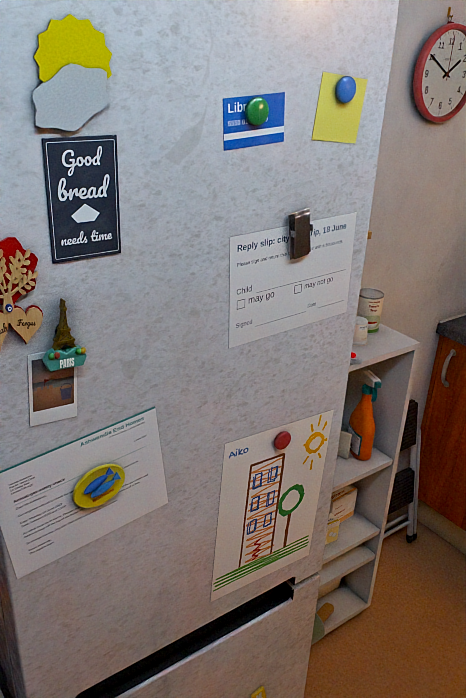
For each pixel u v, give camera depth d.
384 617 2.214
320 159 0.792
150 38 0.608
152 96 0.632
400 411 1.834
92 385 0.722
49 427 0.710
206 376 0.820
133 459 0.801
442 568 2.435
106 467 0.771
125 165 0.643
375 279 1.962
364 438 1.849
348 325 0.950
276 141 0.741
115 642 0.917
